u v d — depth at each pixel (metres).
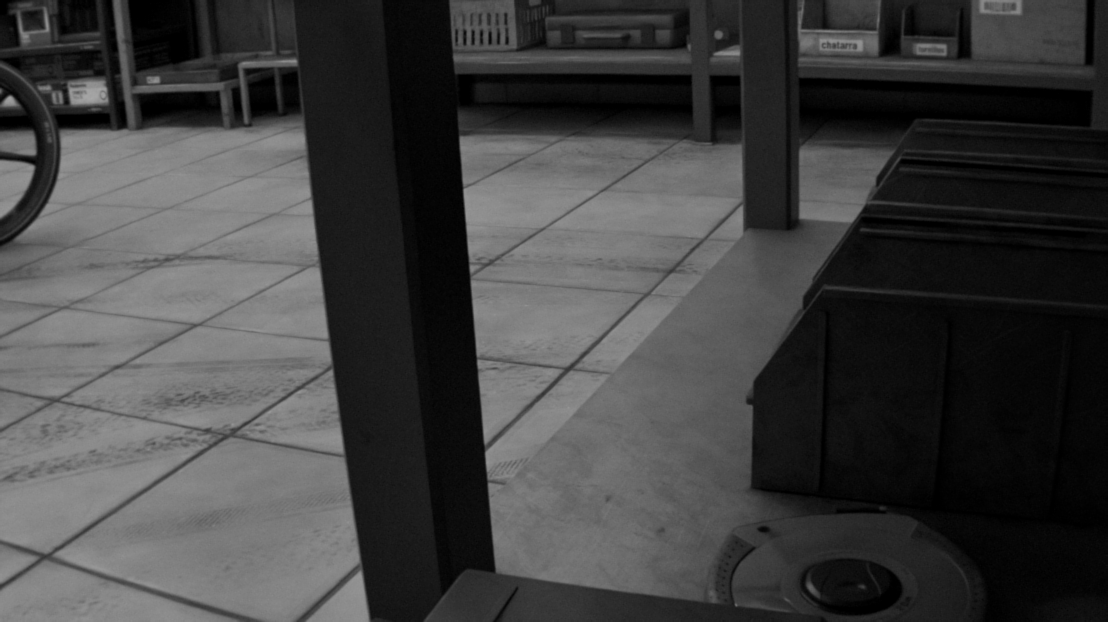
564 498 0.637
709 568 0.557
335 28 0.437
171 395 1.590
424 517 0.498
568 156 3.008
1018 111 3.238
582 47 3.296
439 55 0.461
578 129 3.374
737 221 2.298
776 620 0.403
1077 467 0.550
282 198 2.749
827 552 0.516
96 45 3.961
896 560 0.504
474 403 0.516
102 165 3.393
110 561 1.153
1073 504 0.557
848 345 0.581
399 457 0.493
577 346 1.688
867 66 2.801
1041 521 0.568
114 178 3.168
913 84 3.357
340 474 1.333
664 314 1.797
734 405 0.741
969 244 0.679
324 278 0.478
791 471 0.617
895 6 3.302
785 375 0.600
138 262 2.281
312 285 2.053
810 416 0.602
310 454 1.388
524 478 0.663
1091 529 0.554
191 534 1.206
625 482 0.650
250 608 1.064
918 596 0.475
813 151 2.915
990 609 0.461
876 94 3.408
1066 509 0.559
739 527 0.547
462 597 0.432
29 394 1.622
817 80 3.479
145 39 4.165
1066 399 0.542
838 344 0.583
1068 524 0.562
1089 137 0.949
